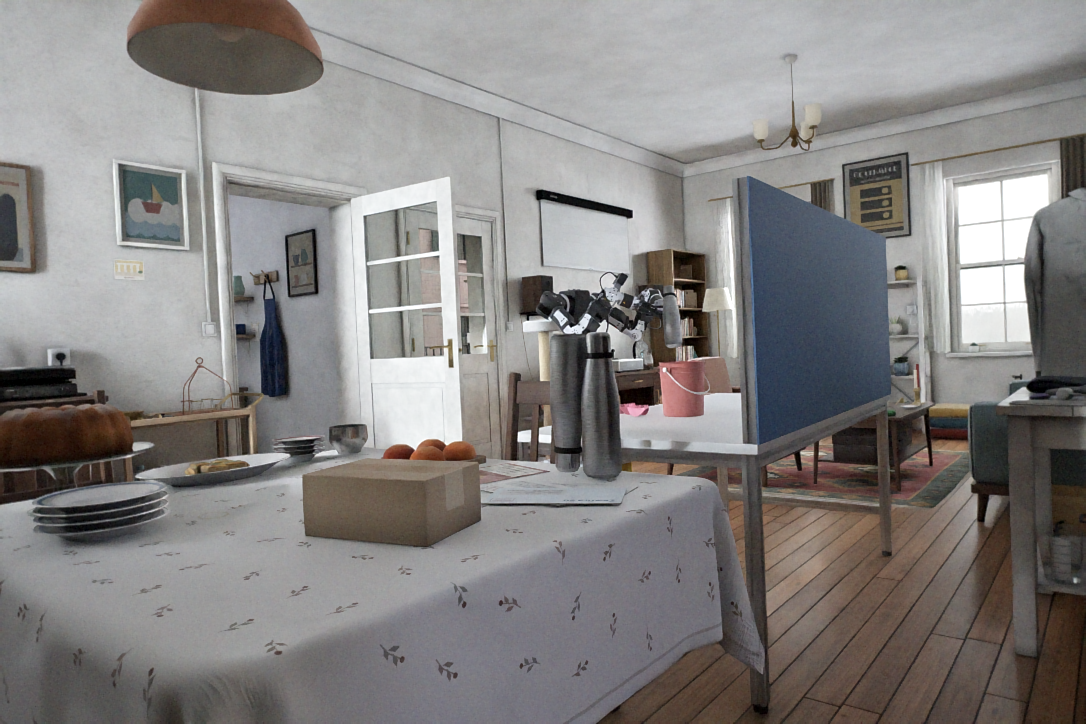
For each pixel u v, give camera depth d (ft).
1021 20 16.093
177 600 2.419
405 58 16.692
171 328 12.920
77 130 11.821
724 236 26.802
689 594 3.719
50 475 10.137
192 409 13.178
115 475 12.145
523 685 2.694
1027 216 21.575
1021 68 19.101
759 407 6.063
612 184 24.377
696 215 27.979
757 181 6.160
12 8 11.159
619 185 24.720
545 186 21.505
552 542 2.904
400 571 2.640
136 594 2.498
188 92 13.256
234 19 3.927
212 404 13.470
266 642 2.027
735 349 27.189
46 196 11.456
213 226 13.564
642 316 10.419
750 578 6.172
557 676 2.852
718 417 8.291
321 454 5.829
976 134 21.954
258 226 19.410
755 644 4.014
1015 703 6.155
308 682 1.995
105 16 12.190
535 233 21.083
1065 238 8.786
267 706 1.890
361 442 5.814
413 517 2.963
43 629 2.409
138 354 12.475
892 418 14.379
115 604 2.388
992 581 9.129
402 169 17.199
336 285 16.619
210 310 13.482
